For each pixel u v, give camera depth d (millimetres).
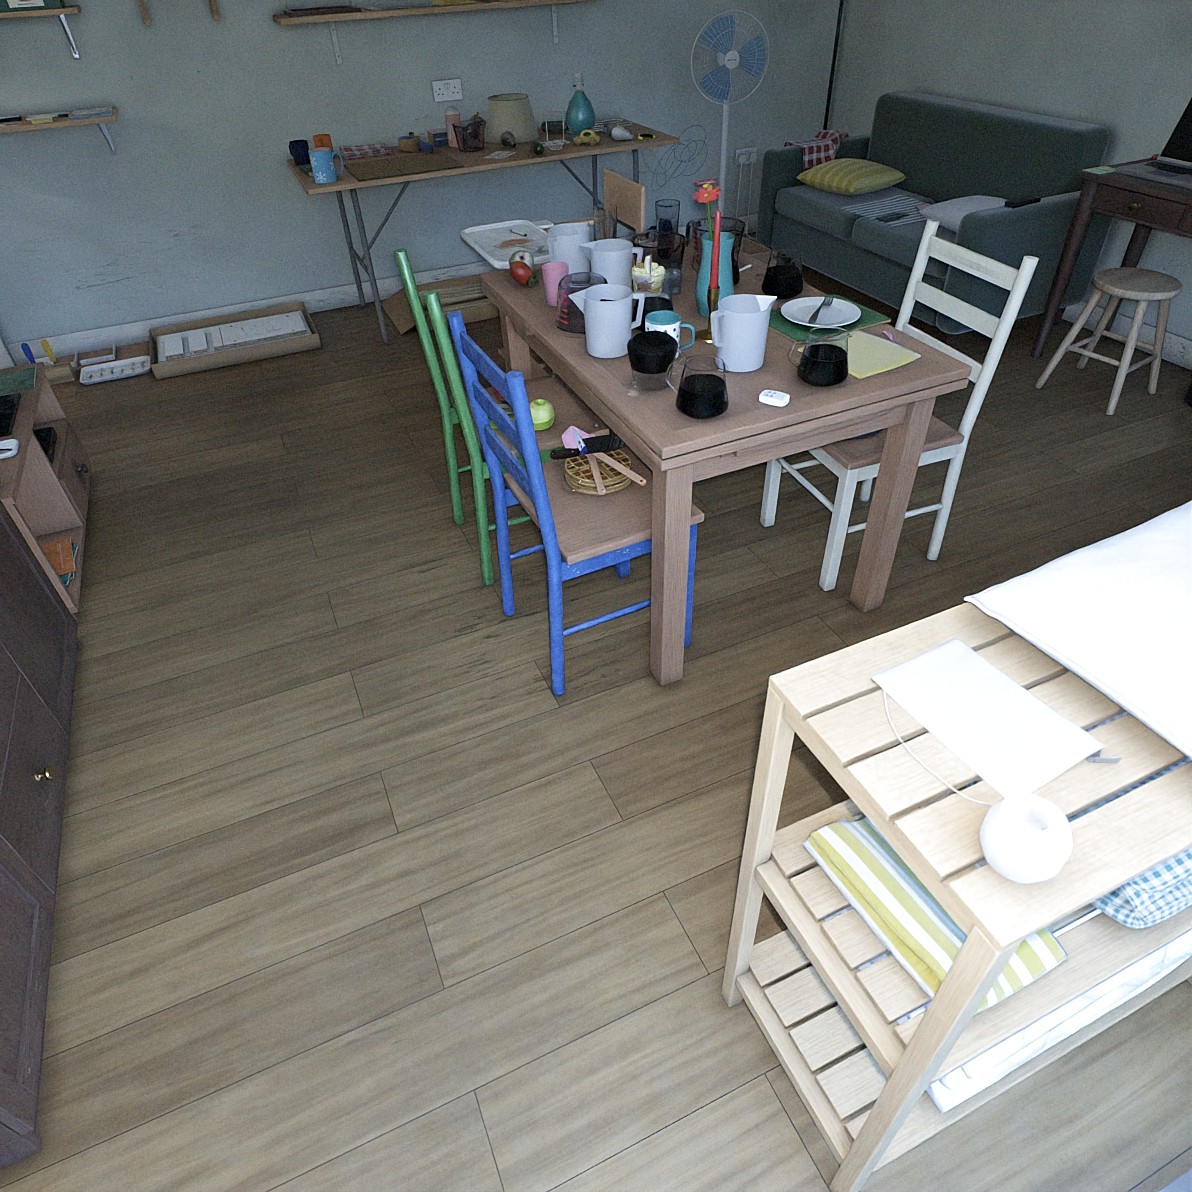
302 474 3007
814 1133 1317
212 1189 1289
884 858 1105
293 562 2583
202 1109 1378
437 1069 1413
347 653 2244
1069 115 3561
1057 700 894
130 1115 1375
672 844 1740
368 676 2171
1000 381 3381
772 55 4529
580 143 3832
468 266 4509
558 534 1877
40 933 1519
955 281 3373
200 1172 1307
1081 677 891
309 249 4132
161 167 3679
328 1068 1421
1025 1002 990
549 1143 1320
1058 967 1021
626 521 1908
